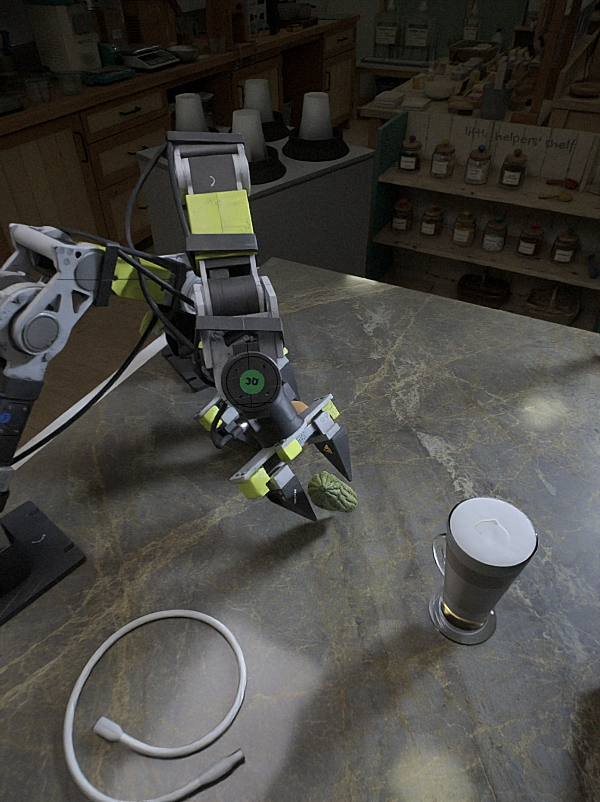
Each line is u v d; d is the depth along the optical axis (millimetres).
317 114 1519
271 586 628
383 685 546
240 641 581
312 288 1131
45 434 824
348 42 4413
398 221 2427
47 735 516
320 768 493
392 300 1092
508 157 2088
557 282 2298
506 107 2264
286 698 538
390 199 2485
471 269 2603
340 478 747
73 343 2483
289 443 597
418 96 2605
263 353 569
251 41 3325
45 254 511
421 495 724
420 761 496
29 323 504
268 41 3464
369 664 561
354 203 1660
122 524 695
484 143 2265
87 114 2485
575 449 782
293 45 3780
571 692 538
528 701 533
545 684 544
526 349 963
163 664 564
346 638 582
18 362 525
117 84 2609
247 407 527
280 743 508
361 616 600
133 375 923
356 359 948
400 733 513
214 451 788
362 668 558
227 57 3155
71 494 733
